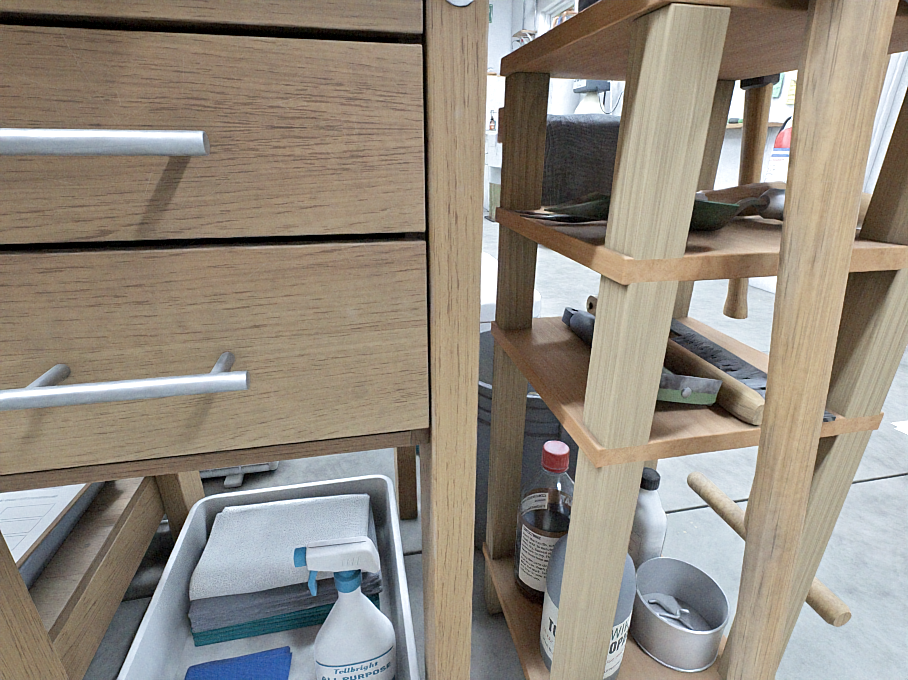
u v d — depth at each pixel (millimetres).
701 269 313
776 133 2438
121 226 280
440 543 422
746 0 256
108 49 249
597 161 582
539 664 578
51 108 253
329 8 262
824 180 259
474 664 696
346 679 602
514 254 549
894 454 1182
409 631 627
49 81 249
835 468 419
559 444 605
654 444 363
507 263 552
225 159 279
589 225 426
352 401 354
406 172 302
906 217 342
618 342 324
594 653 447
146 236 285
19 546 578
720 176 2826
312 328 327
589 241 352
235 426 342
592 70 468
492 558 725
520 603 656
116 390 273
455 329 348
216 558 743
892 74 1971
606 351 340
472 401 374
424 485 461
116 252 285
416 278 329
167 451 339
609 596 420
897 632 745
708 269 315
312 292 318
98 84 253
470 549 432
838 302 281
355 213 305
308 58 269
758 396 377
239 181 284
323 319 326
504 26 6040
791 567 333
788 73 2348
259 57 264
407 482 932
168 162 273
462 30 277
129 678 579
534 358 505
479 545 887
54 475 347
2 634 418
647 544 648
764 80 512
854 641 731
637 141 286
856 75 244
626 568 507
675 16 252
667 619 631
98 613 626
